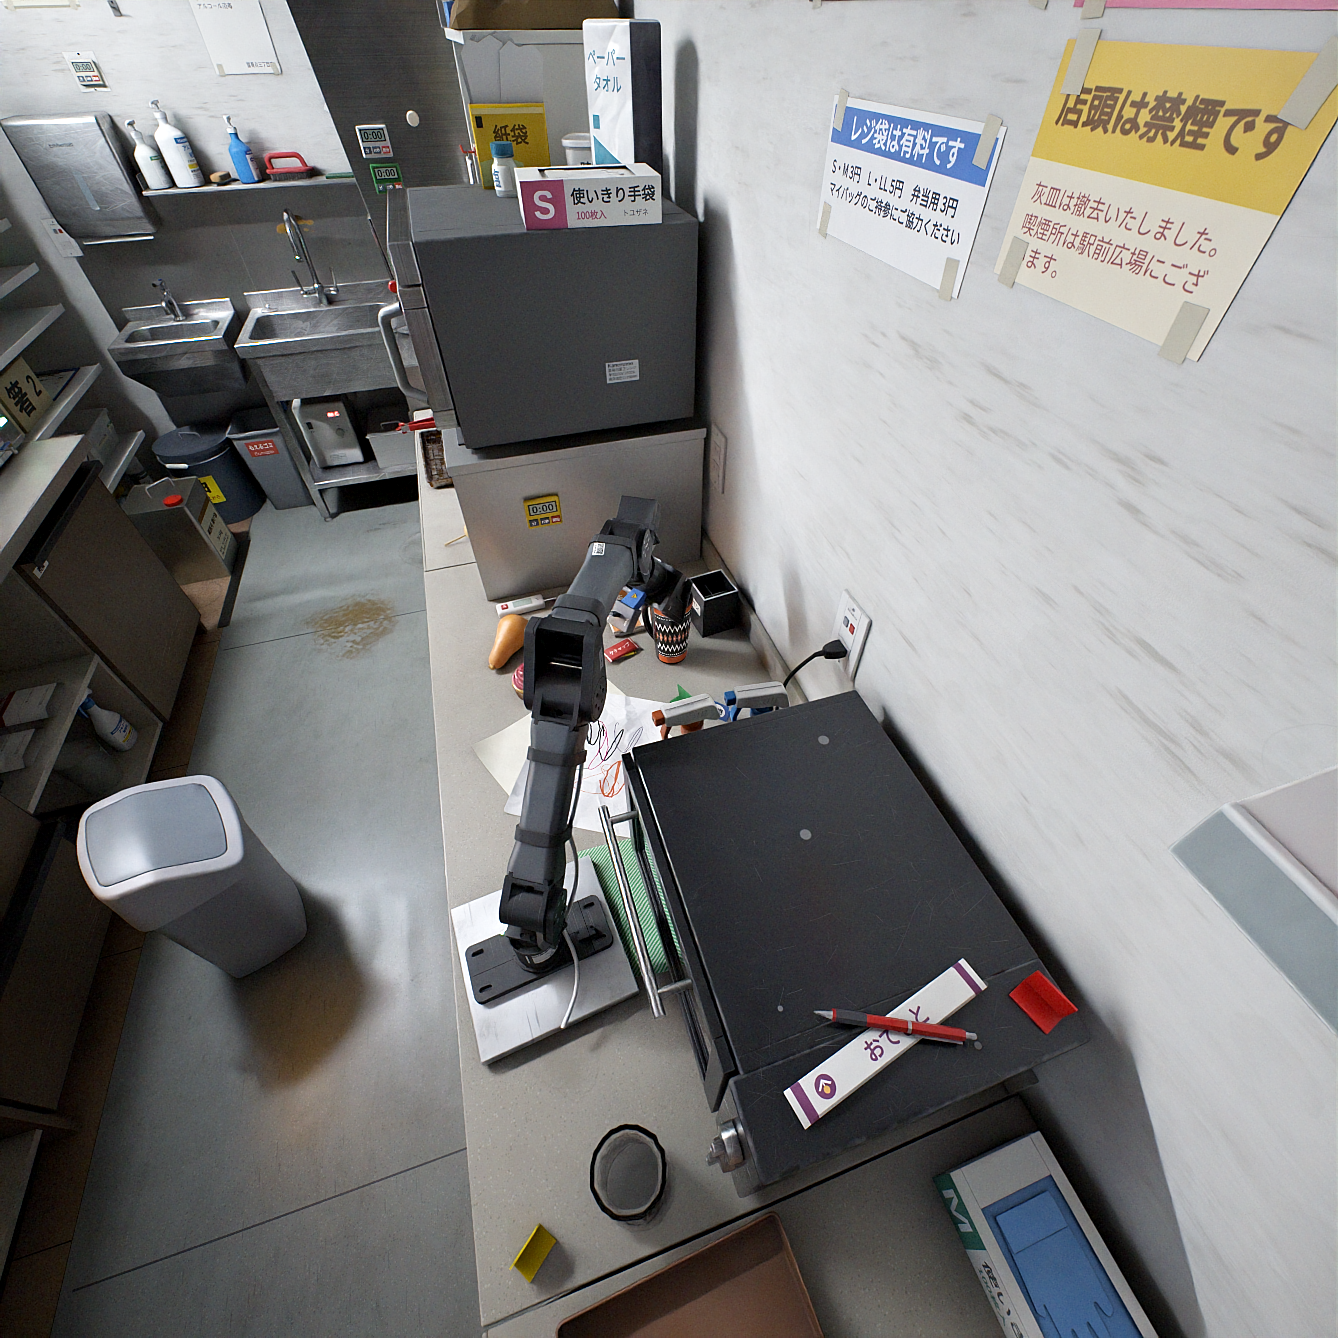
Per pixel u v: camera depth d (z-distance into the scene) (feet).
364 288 8.714
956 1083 1.722
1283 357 1.116
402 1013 4.882
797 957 1.954
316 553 8.991
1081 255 1.432
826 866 2.163
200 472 8.824
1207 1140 1.639
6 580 4.995
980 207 1.668
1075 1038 1.799
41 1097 4.097
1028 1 1.409
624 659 4.022
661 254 3.263
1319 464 1.102
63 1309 3.713
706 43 2.927
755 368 3.232
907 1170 2.250
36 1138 4.057
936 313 1.919
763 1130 1.648
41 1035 4.210
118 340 7.690
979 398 1.833
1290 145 1.034
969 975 1.905
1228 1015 1.506
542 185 2.919
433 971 5.099
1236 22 1.064
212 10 6.565
